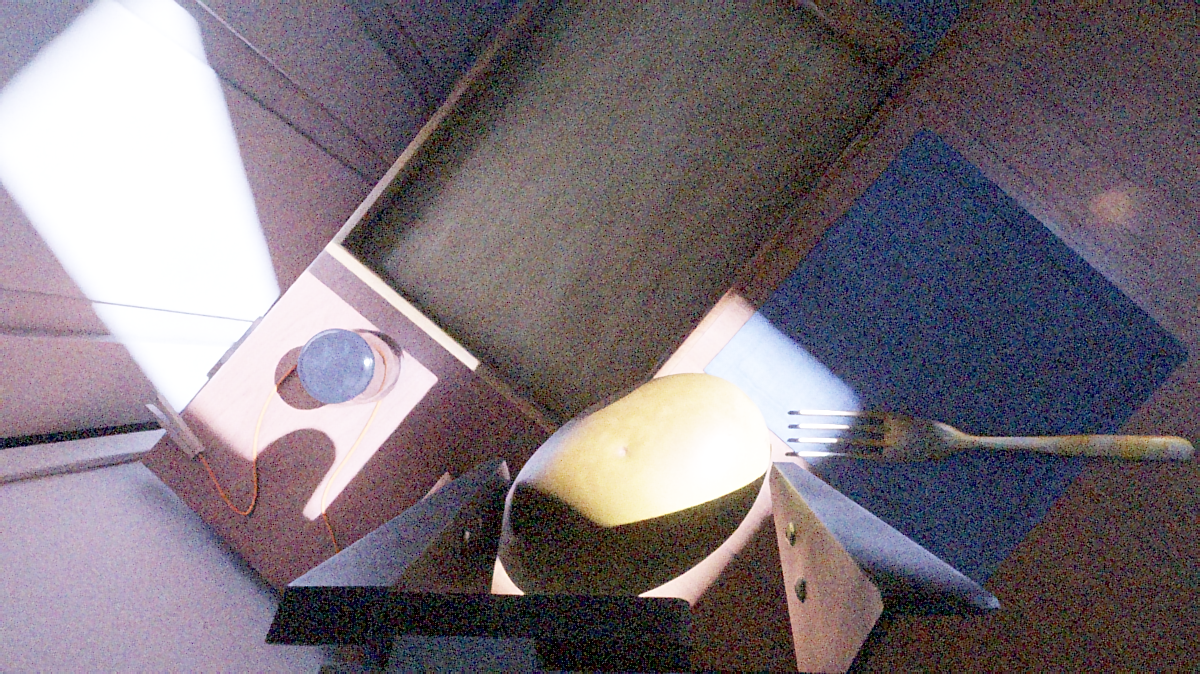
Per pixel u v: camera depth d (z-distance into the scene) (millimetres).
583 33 659
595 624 105
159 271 627
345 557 130
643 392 202
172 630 545
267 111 626
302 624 112
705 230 643
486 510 186
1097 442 331
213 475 657
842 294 344
